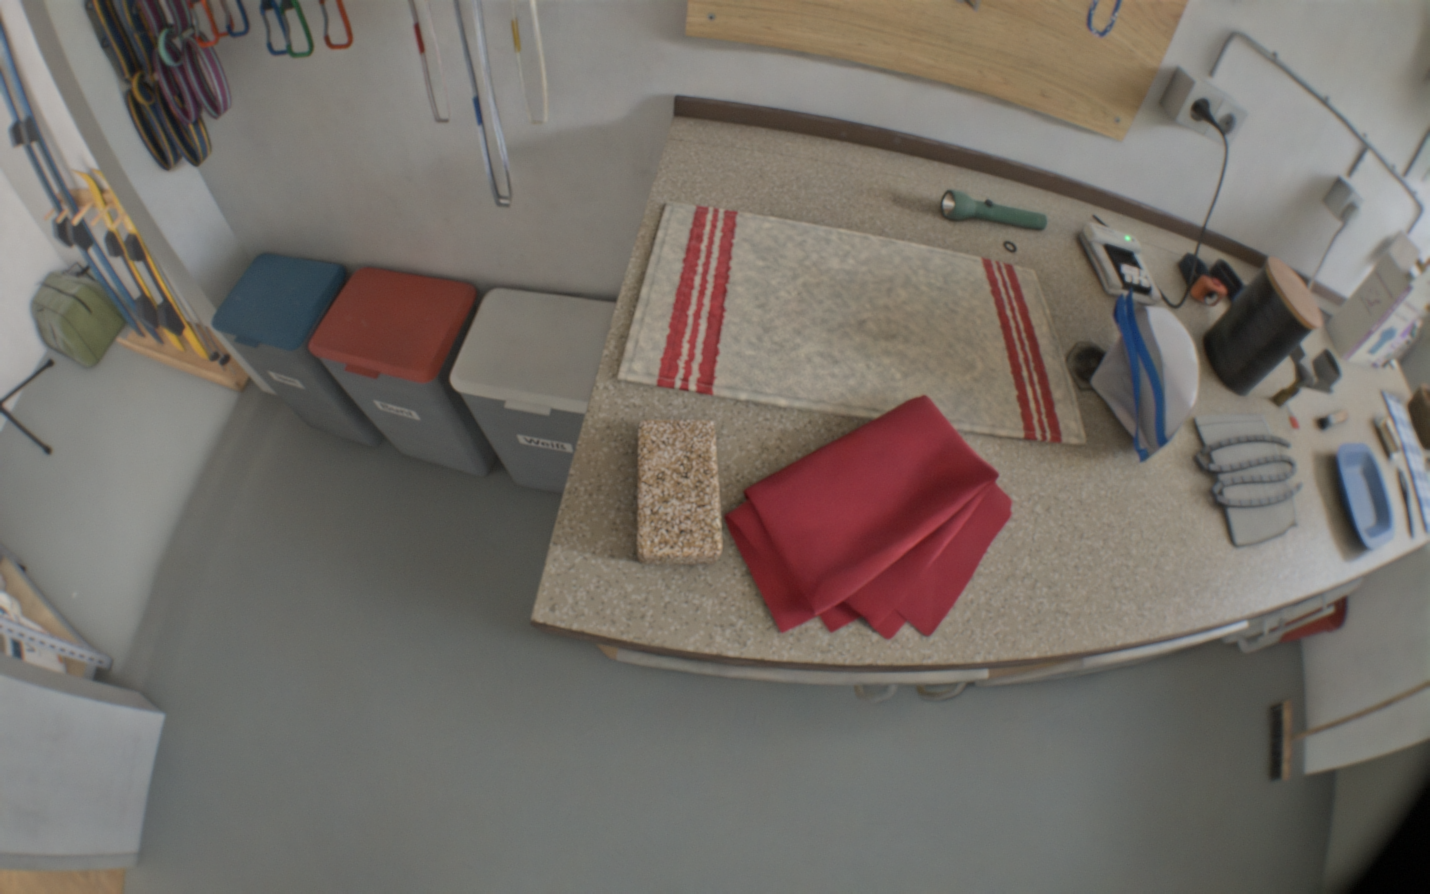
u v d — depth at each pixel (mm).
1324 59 304
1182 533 328
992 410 418
